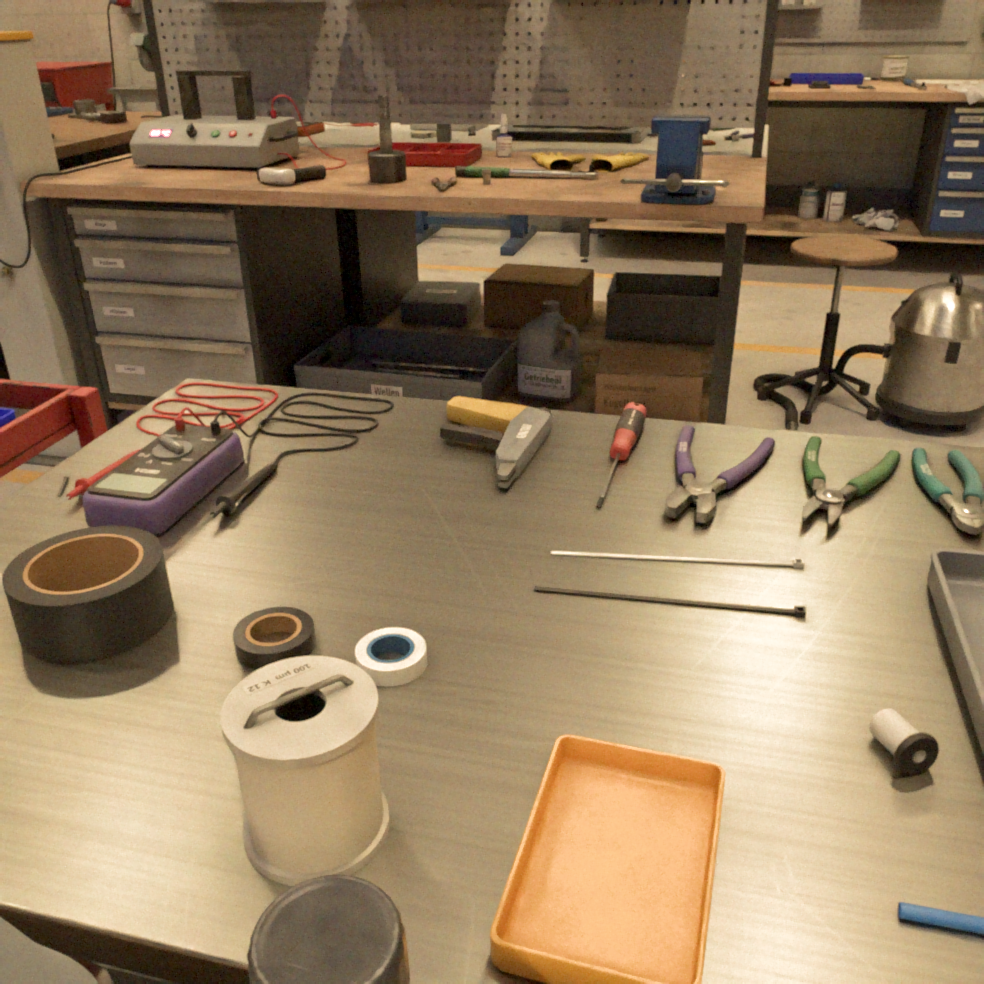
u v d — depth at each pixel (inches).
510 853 20.56
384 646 26.78
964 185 179.52
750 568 30.49
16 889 19.95
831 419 128.33
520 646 27.07
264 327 108.08
